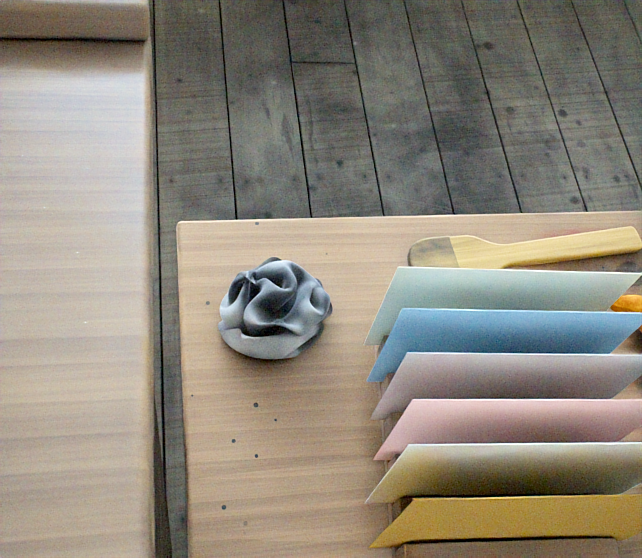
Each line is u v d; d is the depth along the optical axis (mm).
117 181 253
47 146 263
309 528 482
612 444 404
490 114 1710
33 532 163
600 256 615
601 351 501
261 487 490
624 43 1888
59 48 312
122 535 165
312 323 526
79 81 295
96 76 299
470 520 420
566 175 1658
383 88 1701
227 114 1603
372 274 577
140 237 235
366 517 490
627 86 1817
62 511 168
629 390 562
